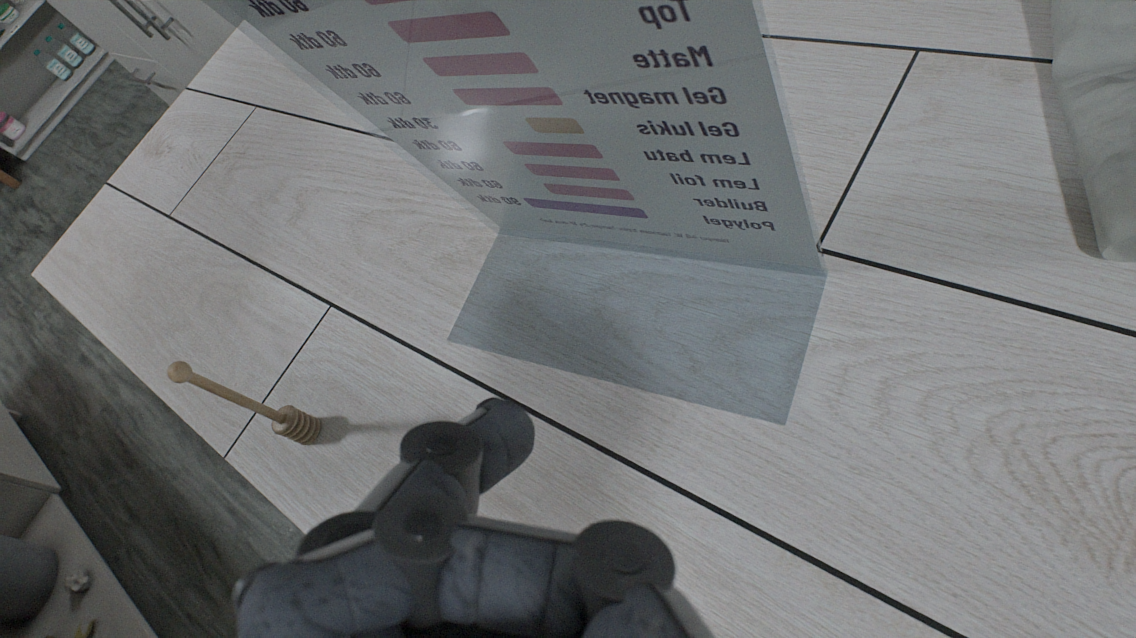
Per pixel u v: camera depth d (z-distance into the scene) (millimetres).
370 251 495
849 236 342
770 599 278
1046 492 256
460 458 139
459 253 454
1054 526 249
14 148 2947
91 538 1579
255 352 495
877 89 377
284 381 466
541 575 102
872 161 357
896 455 284
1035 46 349
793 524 288
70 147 2839
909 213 334
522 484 352
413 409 406
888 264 326
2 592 1326
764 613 277
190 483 1526
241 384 484
